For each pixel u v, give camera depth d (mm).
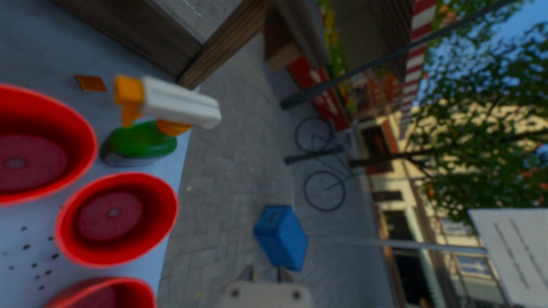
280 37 155
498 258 1113
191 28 1558
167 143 206
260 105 2293
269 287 119
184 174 1162
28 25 213
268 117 2405
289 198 2352
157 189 232
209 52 297
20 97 146
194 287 1041
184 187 1140
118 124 266
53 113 166
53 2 234
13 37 201
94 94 250
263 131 2194
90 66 254
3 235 167
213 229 1246
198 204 1199
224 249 1285
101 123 249
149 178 212
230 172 1528
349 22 4811
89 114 240
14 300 163
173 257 985
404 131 4546
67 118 170
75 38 248
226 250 1298
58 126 182
